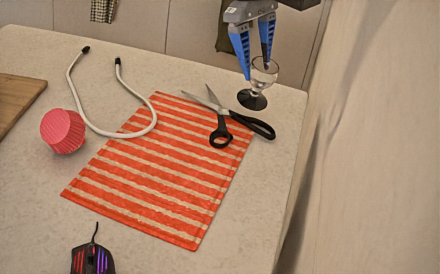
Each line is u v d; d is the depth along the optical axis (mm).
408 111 241
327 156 560
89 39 896
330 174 491
